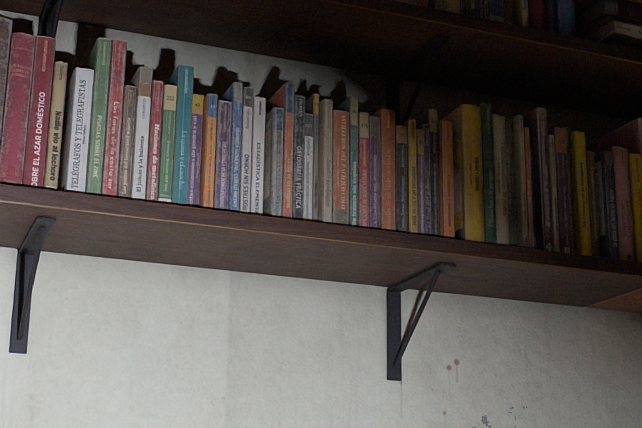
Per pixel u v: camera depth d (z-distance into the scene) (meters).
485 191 1.737
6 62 1.529
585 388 1.968
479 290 1.878
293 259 1.694
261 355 1.763
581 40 1.865
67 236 1.585
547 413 1.926
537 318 1.968
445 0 1.806
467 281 1.818
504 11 1.862
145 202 1.504
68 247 1.643
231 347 1.748
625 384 2.001
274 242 1.603
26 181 1.491
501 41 1.827
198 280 1.757
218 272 1.773
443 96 2.016
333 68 1.947
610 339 2.014
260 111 1.645
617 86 1.995
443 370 1.874
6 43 1.535
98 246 1.635
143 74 1.594
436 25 1.775
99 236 1.583
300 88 1.912
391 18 1.754
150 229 1.546
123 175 1.545
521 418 1.905
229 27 1.790
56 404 1.628
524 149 1.785
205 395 1.713
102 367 1.667
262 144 1.633
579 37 2.028
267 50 1.871
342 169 1.669
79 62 1.777
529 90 2.018
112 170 1.539
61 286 1.675
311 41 1.836
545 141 1.805
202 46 1.865
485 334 1.921
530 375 1.933
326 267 1.739
